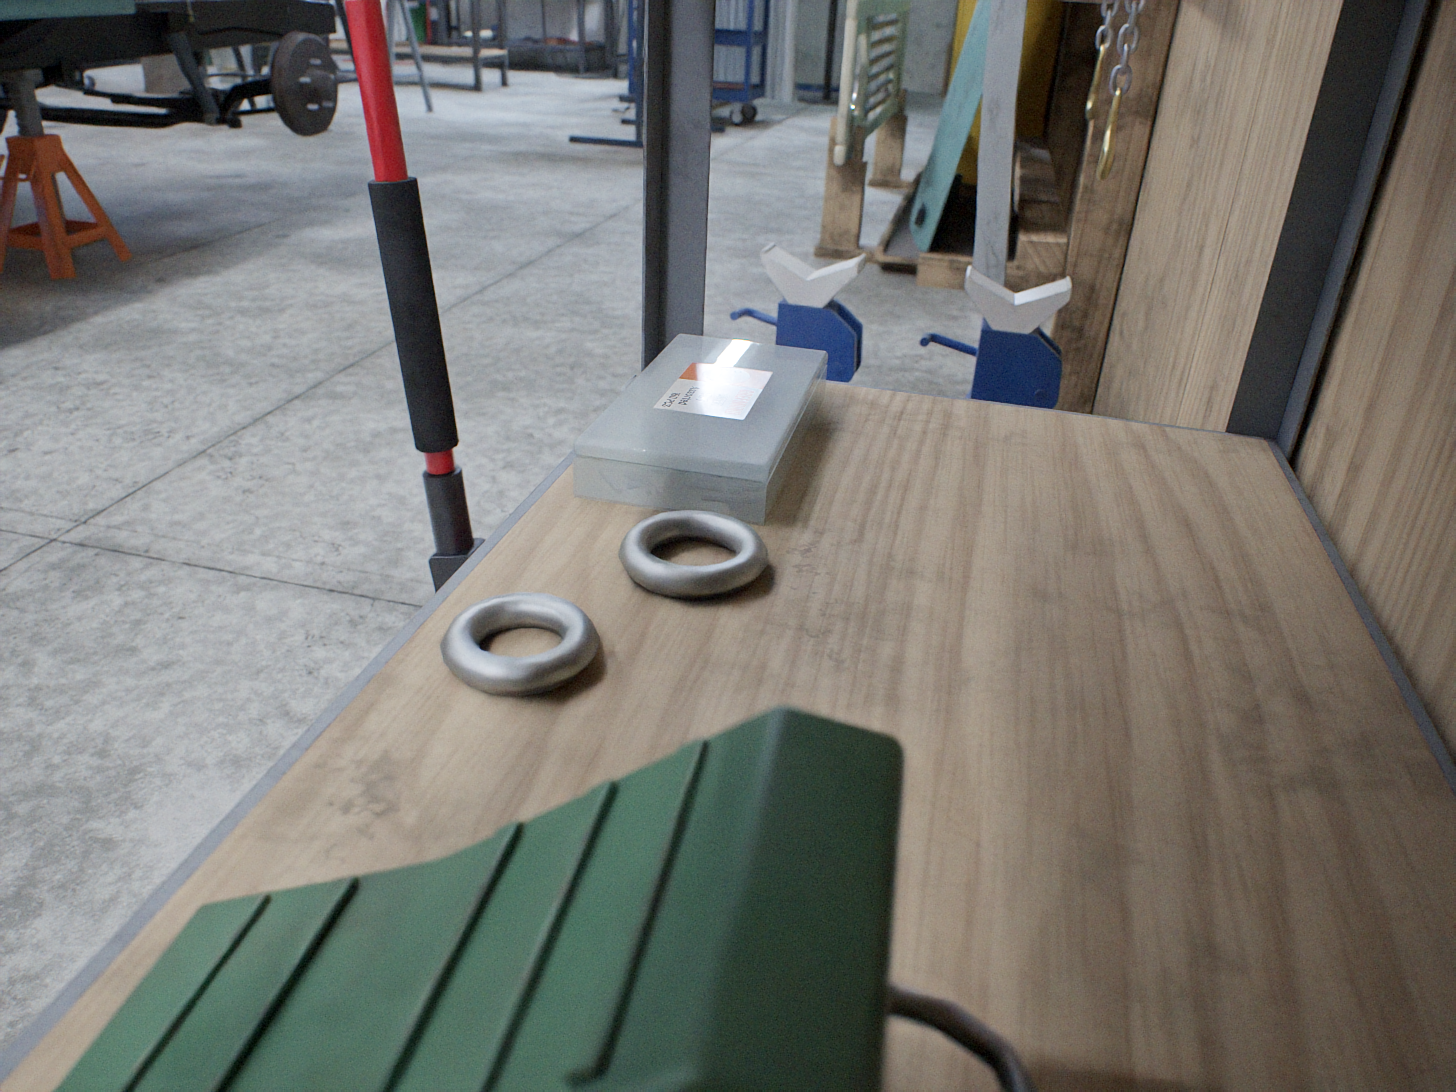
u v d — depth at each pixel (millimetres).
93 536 1578
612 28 8937
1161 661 482
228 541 1585
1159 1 1501
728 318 2719
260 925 294
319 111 3270
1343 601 539
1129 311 1561
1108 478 661
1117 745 427
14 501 1664
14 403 2017
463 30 9227
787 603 511
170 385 2134
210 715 1225
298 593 1468
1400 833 388
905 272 3241
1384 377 584
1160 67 1540
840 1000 177
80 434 1903
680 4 701
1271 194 874
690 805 229
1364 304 630
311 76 3177
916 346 2591
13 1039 845
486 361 2344
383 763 396
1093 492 641
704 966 179
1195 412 1037
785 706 243
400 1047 211
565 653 439
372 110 986
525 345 2453
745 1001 173
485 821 372
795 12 6343
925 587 531
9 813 1068
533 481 1818
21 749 1154
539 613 473
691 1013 171
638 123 5137
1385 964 333
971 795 397
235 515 1659
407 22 5702
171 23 3012
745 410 634
